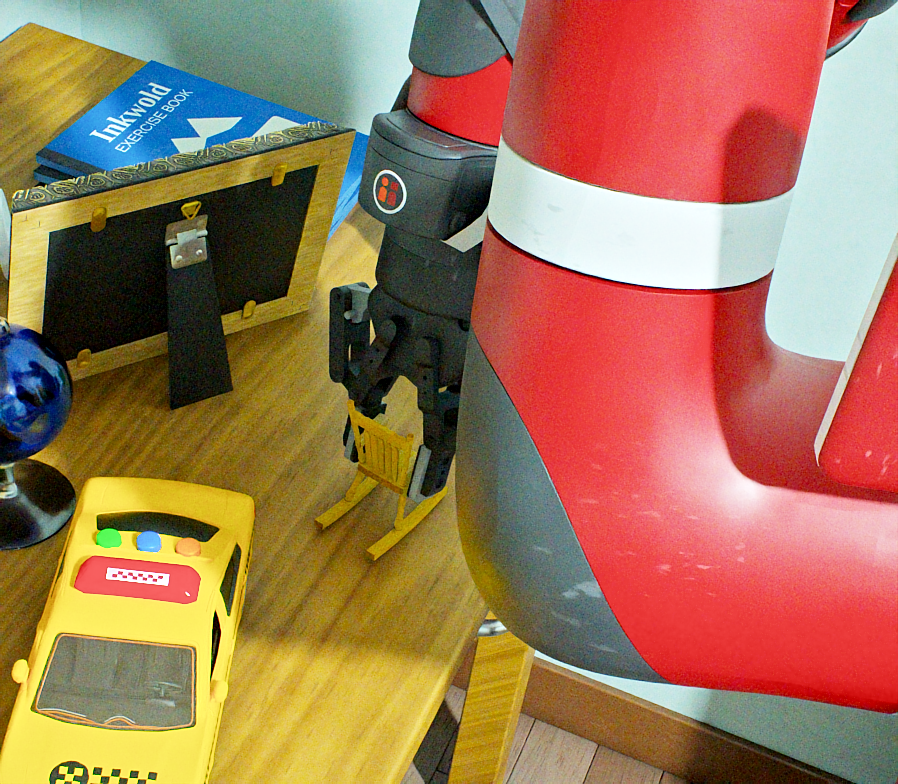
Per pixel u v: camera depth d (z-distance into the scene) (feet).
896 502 1.911
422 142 2.755
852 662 1.961
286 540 3.222
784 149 1.797
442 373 3.057
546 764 5.881
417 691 2.982
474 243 2.891
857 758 5.564
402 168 2.775
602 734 5.930
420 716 2.942
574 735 5.993
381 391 3.234
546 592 1.976
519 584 1.998
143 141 4.040
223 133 4.113
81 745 2.585
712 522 1.902
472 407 1.993
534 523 1.945
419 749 5.859
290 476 3.357
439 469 3.141
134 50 4.913
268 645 3.019
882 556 1.905
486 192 2.842
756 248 1.840
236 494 3.005
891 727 5.417
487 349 1.942
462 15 2.708
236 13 4.695
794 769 5.655
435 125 2.818
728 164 1.759
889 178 4.243
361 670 3.002
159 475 3.313
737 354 1.897
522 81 1.829
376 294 3.119
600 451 1.883
